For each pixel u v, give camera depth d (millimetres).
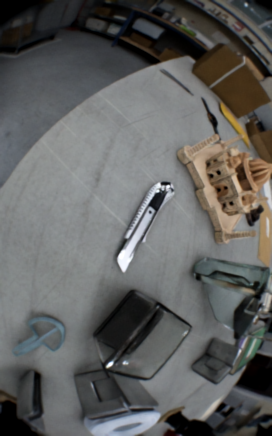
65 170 173
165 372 197
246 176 256
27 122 715
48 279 144
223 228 303
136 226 206
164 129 280
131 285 198
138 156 235
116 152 215
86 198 184
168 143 278
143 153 242
